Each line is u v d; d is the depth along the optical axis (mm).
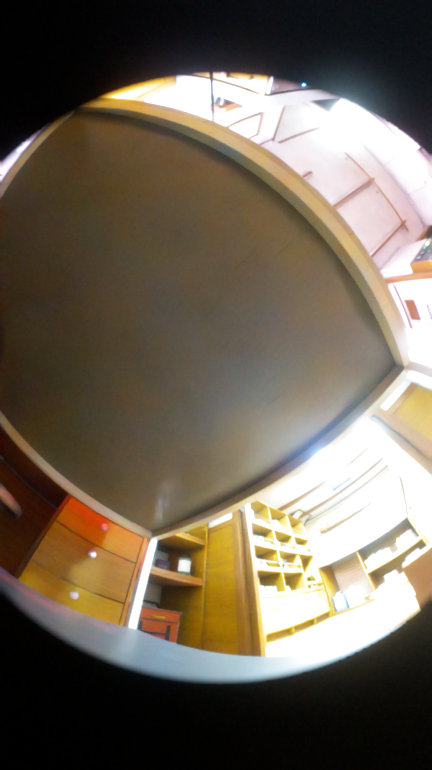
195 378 369
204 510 540
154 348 348
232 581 574
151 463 458
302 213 244
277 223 260
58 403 398
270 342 342
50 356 351
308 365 357
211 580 637
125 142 164
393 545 1247
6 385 383
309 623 664
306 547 1865
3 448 527
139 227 262
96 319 325
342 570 1526
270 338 340
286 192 219
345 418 401
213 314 325
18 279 272
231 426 409
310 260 284
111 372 366
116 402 392
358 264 250
